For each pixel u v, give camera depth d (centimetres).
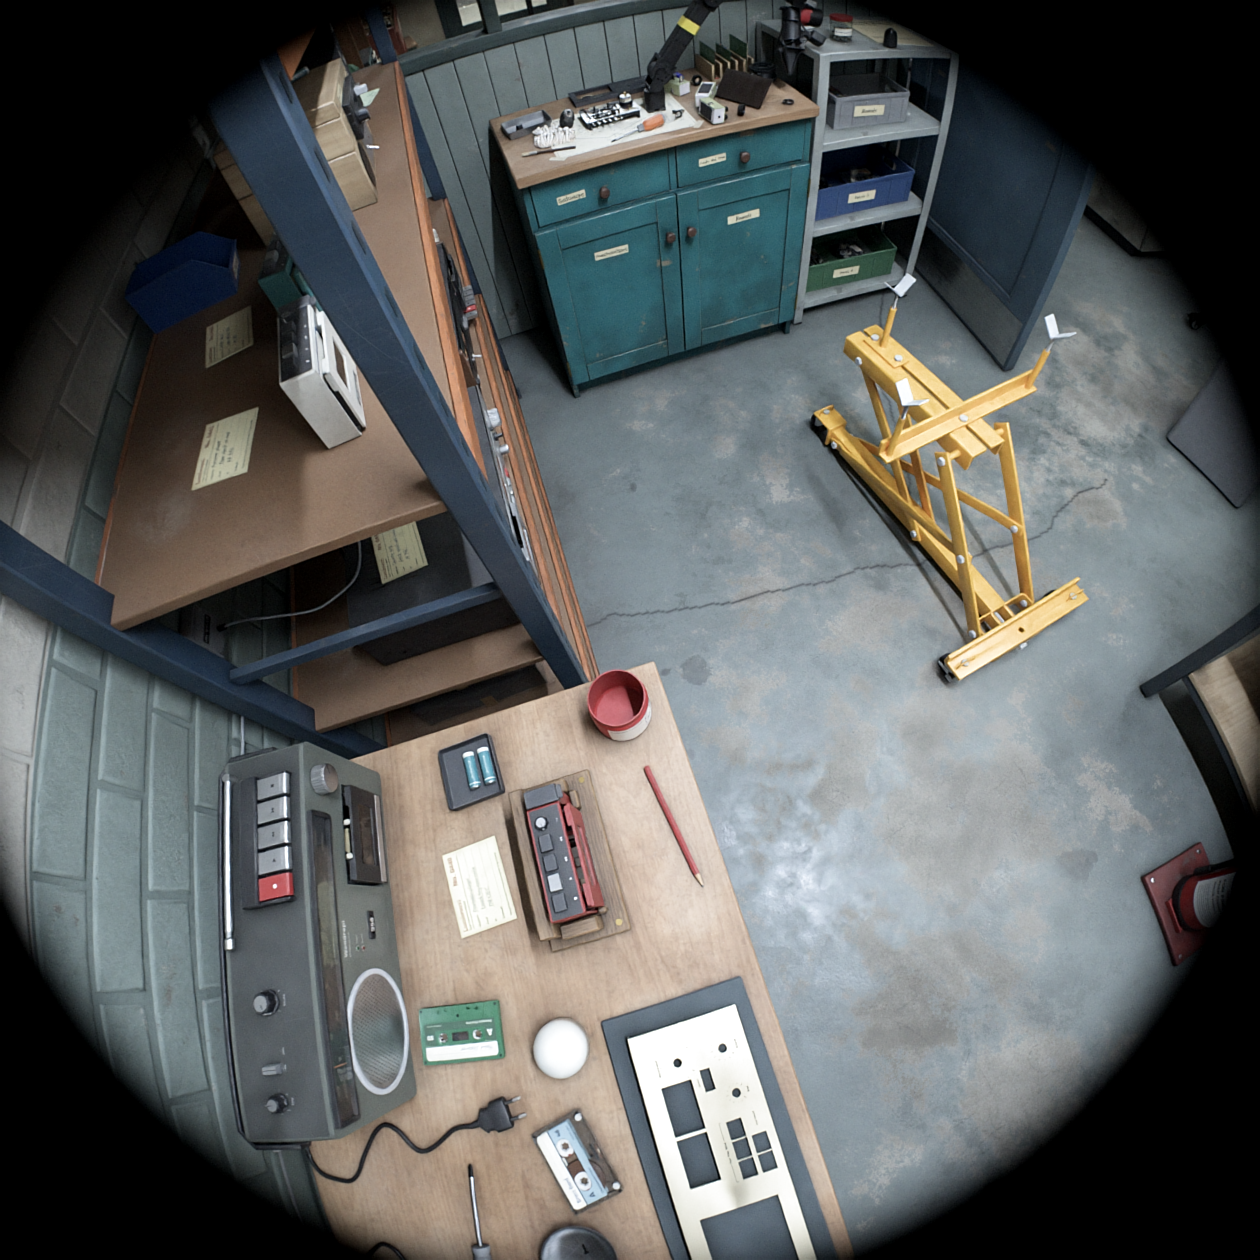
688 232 173.1
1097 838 135.0
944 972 128.7
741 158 157.8
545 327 246.8
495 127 166.9
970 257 198.1
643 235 173.8
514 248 214.5
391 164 91.3
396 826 77.0
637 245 176.3
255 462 62.2
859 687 161.6
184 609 77.2
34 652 52.0
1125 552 166.3
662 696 79.6
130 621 56.1
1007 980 125.4
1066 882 132.1
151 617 56.6
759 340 225.4
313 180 29.3
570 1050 58.7
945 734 152.6
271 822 59.3
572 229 165.9
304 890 56.7
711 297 200.1
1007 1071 116.7
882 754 152.9
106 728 59.1
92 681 59.3
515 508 90.9
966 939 131.0
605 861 70.8
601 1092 60.7
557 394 227.6
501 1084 62.2
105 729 59.0
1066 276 222.4
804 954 135.5
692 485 199.3
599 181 156.9
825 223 193.3
